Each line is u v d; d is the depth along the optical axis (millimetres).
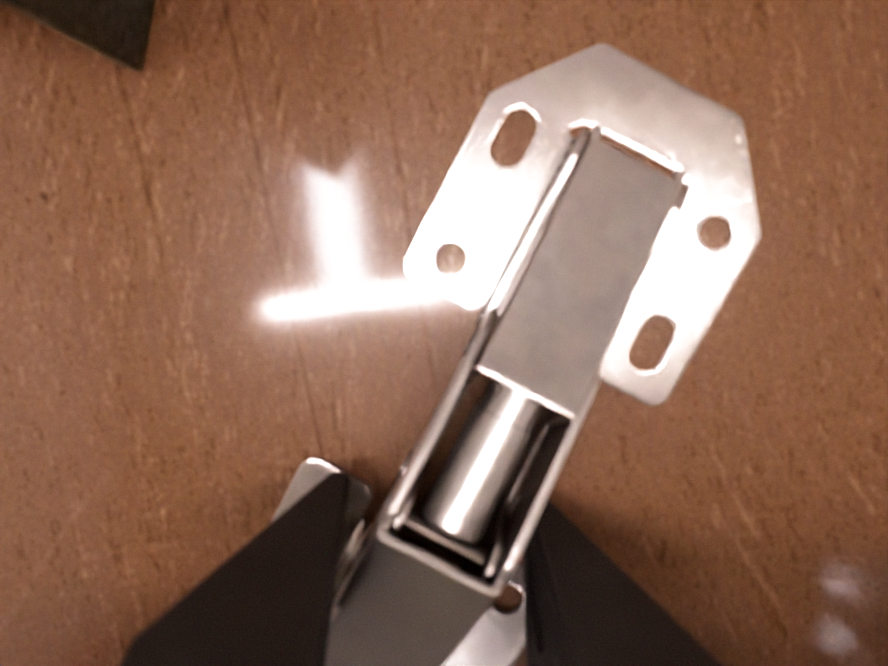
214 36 145
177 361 154
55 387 156
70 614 163
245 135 148
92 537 161
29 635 164
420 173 147
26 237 152
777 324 148
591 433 152
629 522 155
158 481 158
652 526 154
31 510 160
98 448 158
